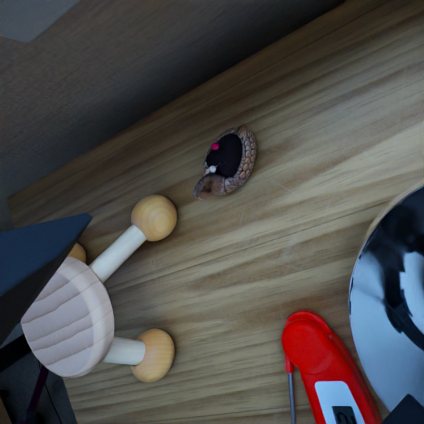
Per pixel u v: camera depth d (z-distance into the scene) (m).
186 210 0.221
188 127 0.219
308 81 0.188
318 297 0.188
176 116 0.222
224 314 0.211
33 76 0.175
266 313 0.200
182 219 0.222
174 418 0.228
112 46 0.180
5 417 0.404
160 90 0.282
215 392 0.215
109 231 0.248
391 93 0.171
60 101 0.219
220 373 0.213
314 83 0.187
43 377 1.268
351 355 0.181
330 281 0.185
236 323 0.208
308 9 0.247
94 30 0.159
